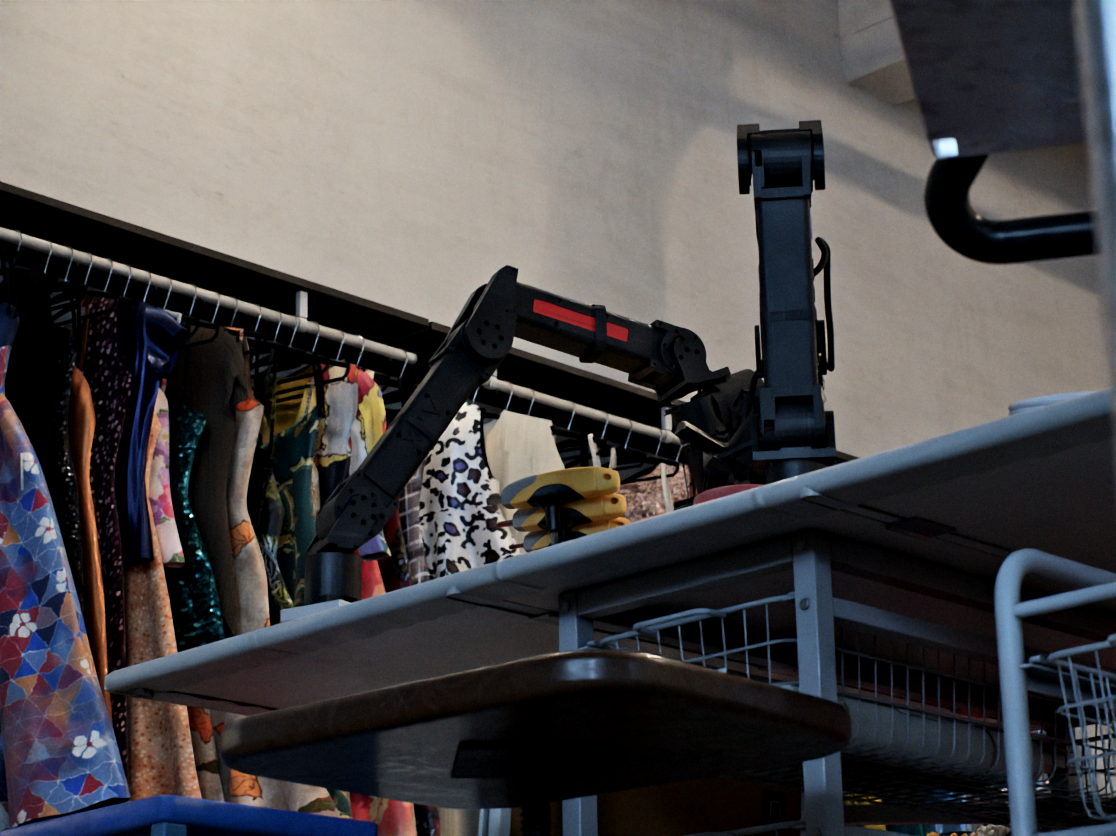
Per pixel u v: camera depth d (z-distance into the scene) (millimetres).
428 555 5777
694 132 7449
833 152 7943
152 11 6026
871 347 7849
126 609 5067
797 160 2450
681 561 2371
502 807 2270
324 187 6303
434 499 5786
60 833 2377
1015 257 1646
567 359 6813
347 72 6456
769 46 7825
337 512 2683
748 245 7513
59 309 5625
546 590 2466
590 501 3106
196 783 4881
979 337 8306
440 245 6557
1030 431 2011
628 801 2500
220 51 6155
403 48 6627
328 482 5524
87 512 4976
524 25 7002
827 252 2552
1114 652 2772
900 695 2843
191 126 6031
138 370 5136
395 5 6643
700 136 7466
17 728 4505
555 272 6859
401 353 5921
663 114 7362
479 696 1860
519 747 1984
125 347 5172
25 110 5684
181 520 5173
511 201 6796
